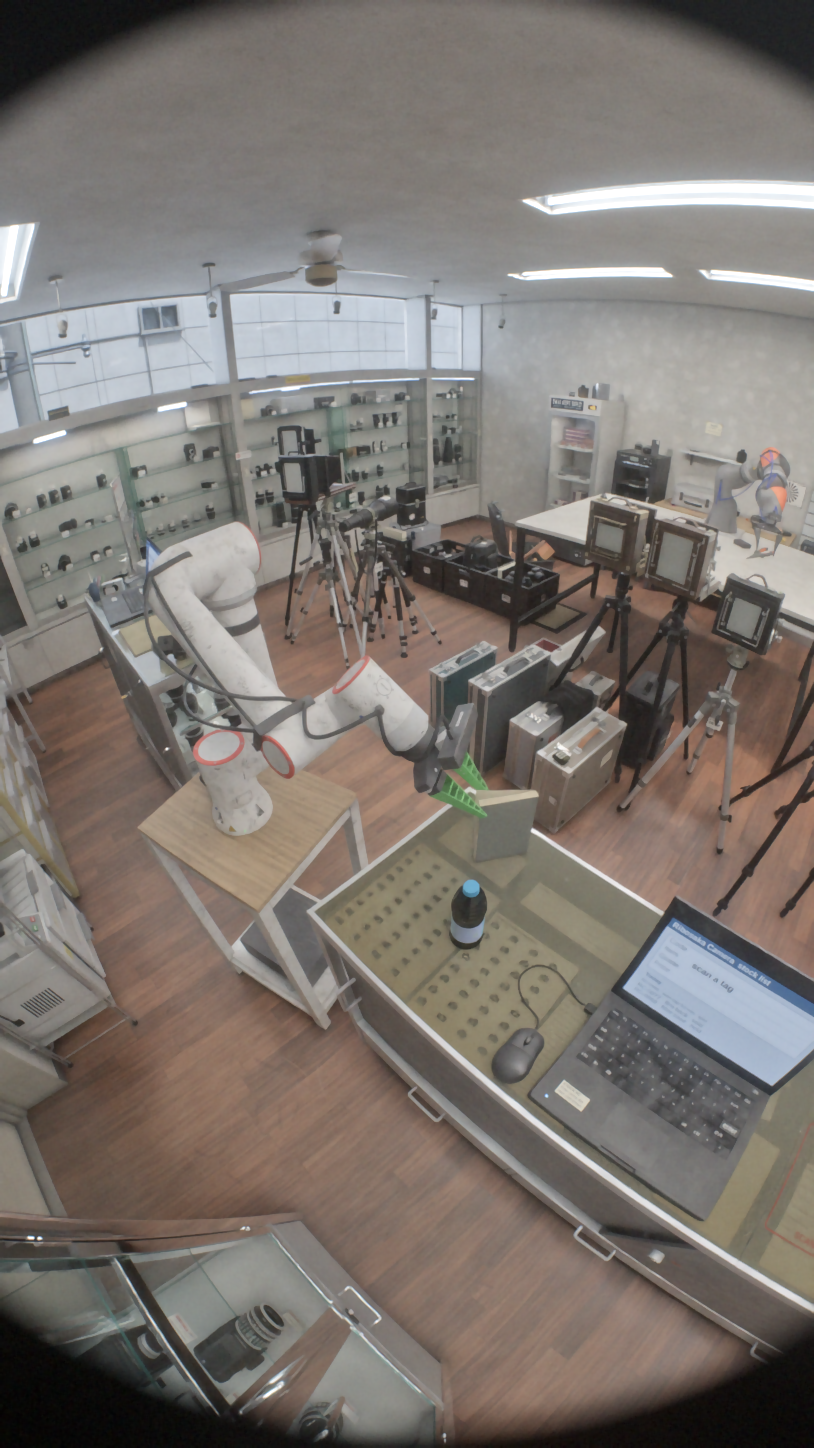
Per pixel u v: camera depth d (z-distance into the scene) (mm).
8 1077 980
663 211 1369
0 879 1240
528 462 5047
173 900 1830
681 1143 490
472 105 786
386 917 847
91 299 2221
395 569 2997
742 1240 370
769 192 989
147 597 724
